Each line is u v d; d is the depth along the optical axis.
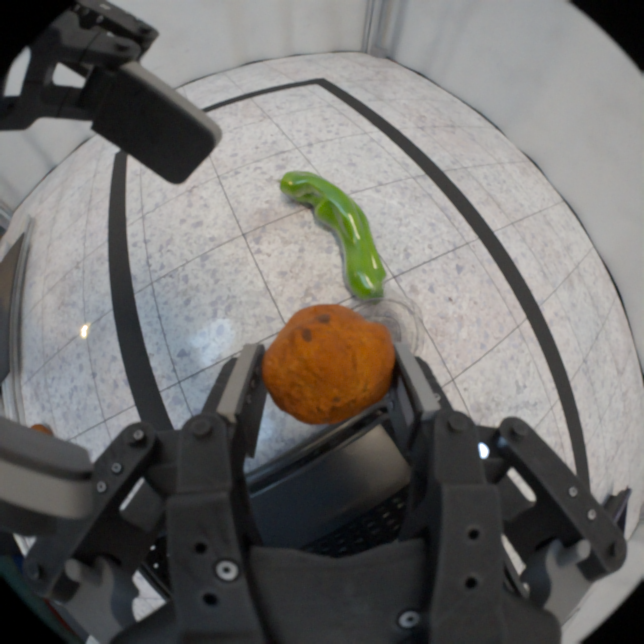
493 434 0.054
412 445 0.067
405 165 0.283
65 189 0.279
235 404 0.062
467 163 0.298
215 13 0.212
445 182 0.279
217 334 0.214
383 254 0.242
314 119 0.308
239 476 0.059
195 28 0.235
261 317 0.220
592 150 0.183
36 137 0.191
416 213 0.259
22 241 0.210
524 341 0.224
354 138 0.295
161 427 0.189
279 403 0.075
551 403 0.205
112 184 0.271
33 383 0.182
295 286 0.229
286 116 0.310
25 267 0.229
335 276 0.233
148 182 0.267
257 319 0.219
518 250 0.257
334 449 0.137
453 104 0.369
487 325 0.226
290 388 0.070
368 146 0.290
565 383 0.211
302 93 0.338
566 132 0.219
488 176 0.294
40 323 0.206
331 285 0.230
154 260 0.233
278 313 0.222
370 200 0.261
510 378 0.212
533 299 0.238
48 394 0.182
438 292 0.233
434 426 0.054
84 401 0.187
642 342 0.212
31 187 0.289
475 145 0.319
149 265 0.231
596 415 0.199
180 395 0.198
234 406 0.061
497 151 0.323
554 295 0.243
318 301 0.226
